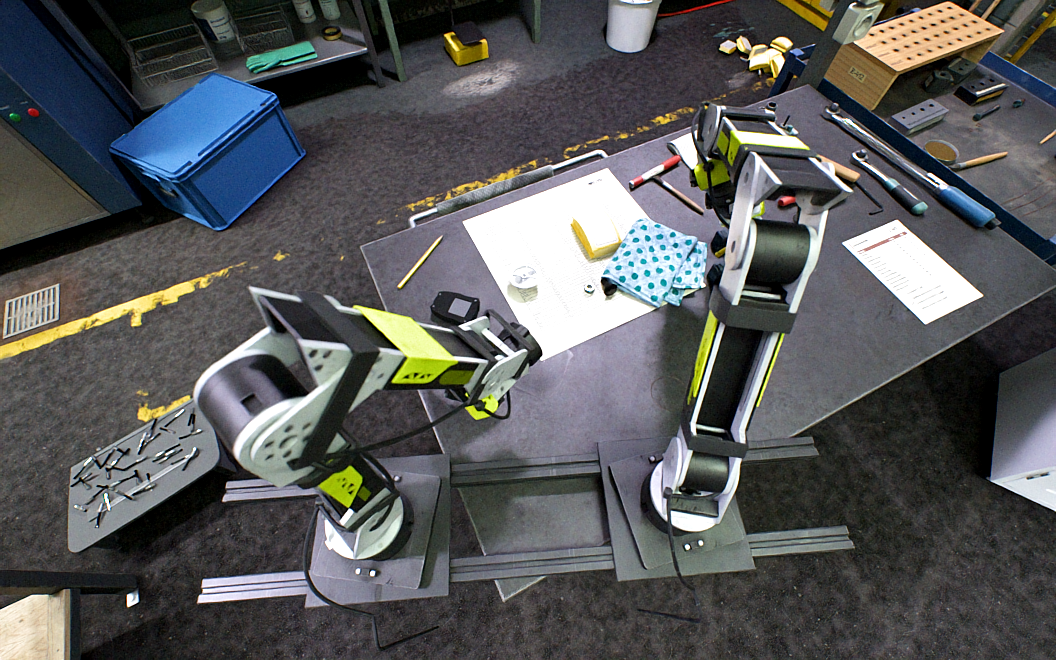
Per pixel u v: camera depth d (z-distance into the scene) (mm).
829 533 636
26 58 1621
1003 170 1090
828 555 1410
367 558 556
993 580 1373
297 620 1338
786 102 1154
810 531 638
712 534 618
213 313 1862
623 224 956
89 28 2311
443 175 2245
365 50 2407
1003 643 1297
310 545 1436
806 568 1393
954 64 1257
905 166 1013
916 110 1162
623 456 685
